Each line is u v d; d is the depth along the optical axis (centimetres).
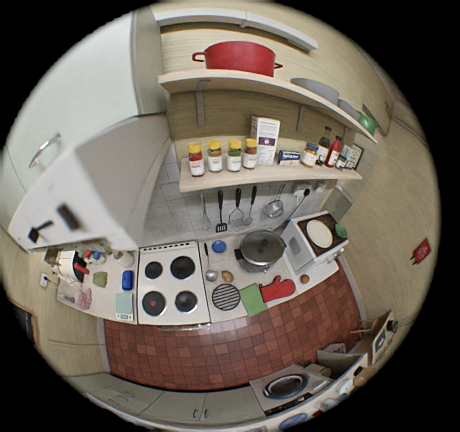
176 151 47.5
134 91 9.9
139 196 14.9
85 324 64.8
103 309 55.7
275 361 75.6
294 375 40.5
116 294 64.1
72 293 54.9
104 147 7.4
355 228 121.3
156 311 62.7
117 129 8.9
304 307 119.8
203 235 95.0
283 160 41.9
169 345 97.4
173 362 80.3
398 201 40.6
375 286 66.5
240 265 81.6
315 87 17.4
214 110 37.5
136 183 14.3
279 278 73.5
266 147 38.1
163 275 81.1
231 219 87.1
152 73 13.9
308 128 45.0
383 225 68.6
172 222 77.9
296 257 79.0
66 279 48.1
